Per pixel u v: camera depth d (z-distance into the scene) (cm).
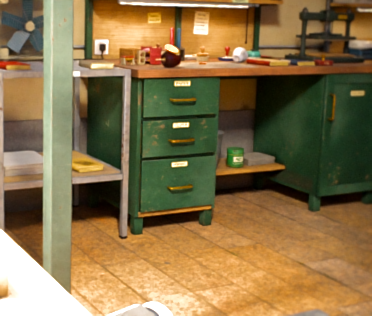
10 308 91.1
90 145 423.4
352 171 439.1
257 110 477.2
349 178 438.9
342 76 422.0
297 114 441.9
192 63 408.5
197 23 448.3
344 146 432.7
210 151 389.9
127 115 363.8
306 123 435.1
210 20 452.3
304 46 444.4
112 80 392.0
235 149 444.8
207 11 450.2
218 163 456.2
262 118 472.9
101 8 417.8
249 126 483.3
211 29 453.7
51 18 213.6
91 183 425.4
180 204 386.9
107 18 420.5
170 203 383.9
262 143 474.5
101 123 407.9
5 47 393.1
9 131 408.1
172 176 381.6
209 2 423.1
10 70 338.8
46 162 224.4
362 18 514.8
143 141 370.2
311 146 432.4
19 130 410.7
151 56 391.7
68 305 101.0
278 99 457.2
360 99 432.2
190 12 444.8
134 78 369.0
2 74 331.1
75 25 417.6
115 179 367.2
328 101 420.4
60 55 216.6
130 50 408.7
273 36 482.3
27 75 336.9
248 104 482.4
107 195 406.5
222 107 473.4
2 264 103.5
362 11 513.7
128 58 385.4
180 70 371.0
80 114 428.5
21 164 359.1
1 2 379.1
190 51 449.5
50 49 215.6
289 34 488.0
